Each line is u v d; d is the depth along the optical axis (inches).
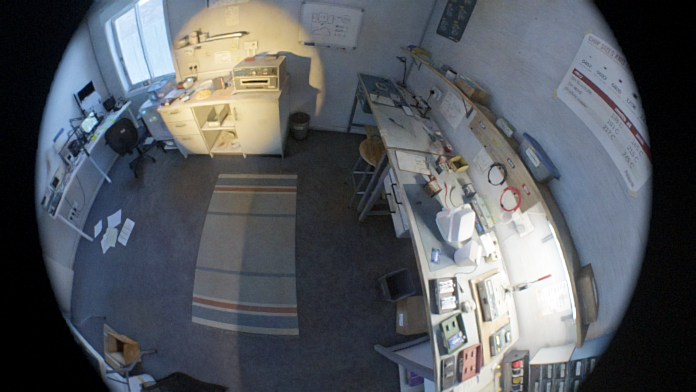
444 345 16.91
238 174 68.04
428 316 20.54
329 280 51.82
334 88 75.24
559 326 9.07
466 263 23.58
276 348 35.86
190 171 63.60
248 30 47.17
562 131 14.91
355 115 88.67
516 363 12.31
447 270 24.75
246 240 53.54
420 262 25.19
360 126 91.30
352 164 82.96
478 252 22.90
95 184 35.91
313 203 67.30
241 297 42.45
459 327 18.77
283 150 75.80
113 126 30.19
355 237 62.25
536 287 17.64
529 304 17.80
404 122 48.90
